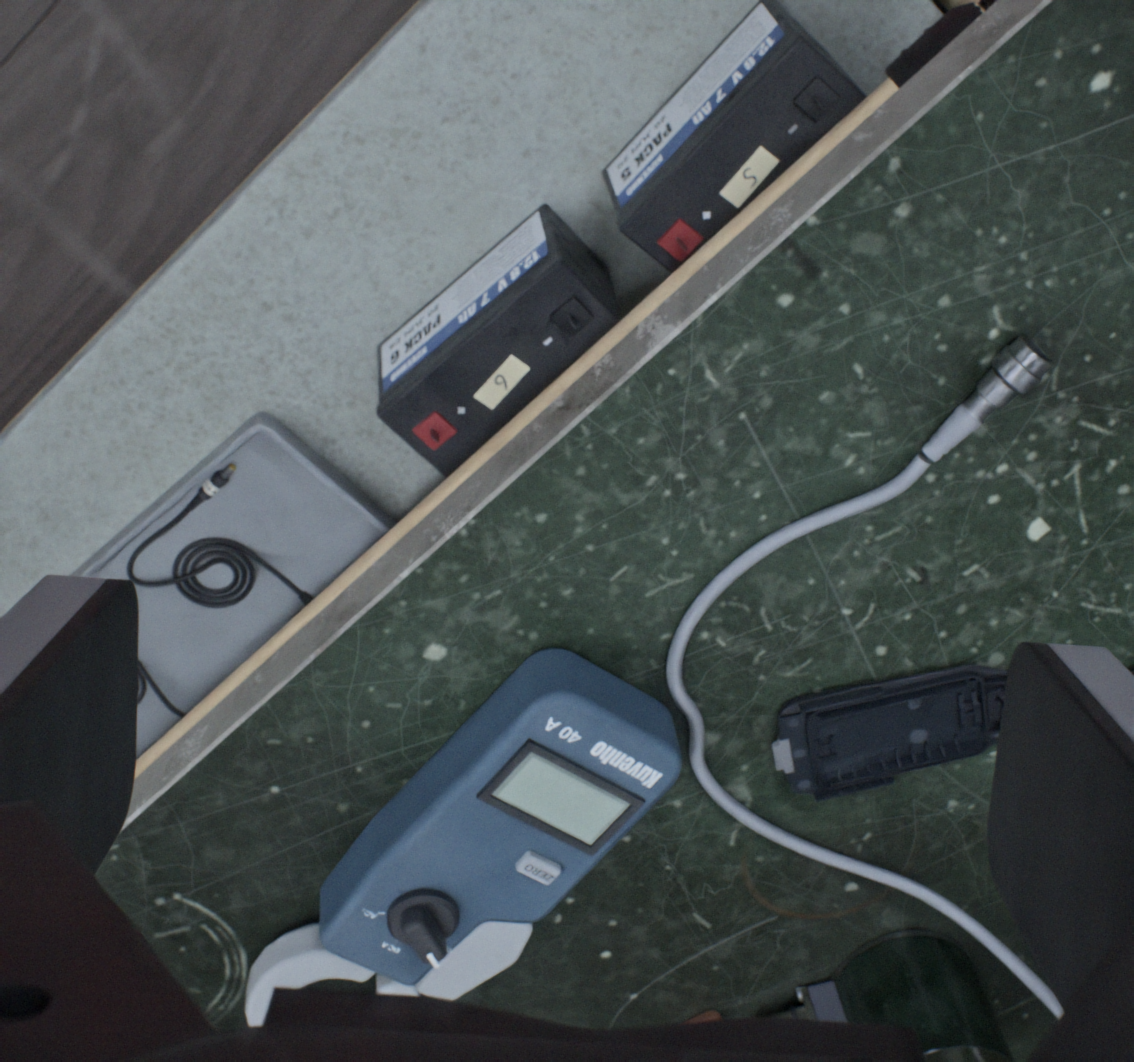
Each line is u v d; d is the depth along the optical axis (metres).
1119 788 0.115
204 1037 0.063
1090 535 0.544
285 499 1.138
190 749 0.557
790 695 0.564
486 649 0.539
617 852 0.593
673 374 0.495
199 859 0.572
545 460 0.505
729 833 0.594
